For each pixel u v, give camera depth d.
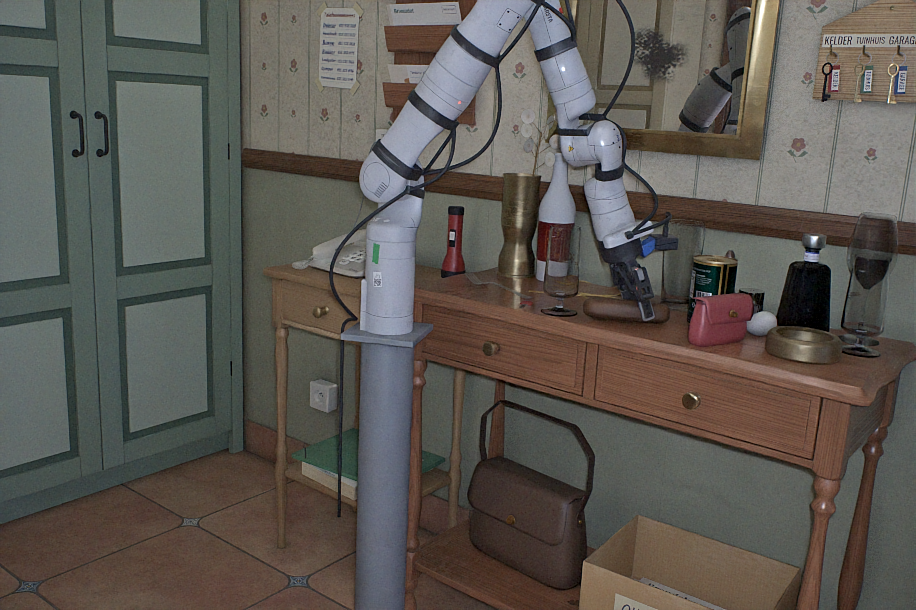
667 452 1.927
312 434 2.684
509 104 2.050
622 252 1.523
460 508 2.333
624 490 2.012
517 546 1.892
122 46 2.326
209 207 2.637
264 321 2.748
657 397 1.484
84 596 2.031
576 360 1.576
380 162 1.489
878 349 1.488
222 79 2.582
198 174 2.579
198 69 2.512
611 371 1.533
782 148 1.675
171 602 2.025
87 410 2.427
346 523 2.444
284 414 2.208
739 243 1.755
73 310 2.341
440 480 2.225
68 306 2.328
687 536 1.823
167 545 2.277
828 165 1.627
